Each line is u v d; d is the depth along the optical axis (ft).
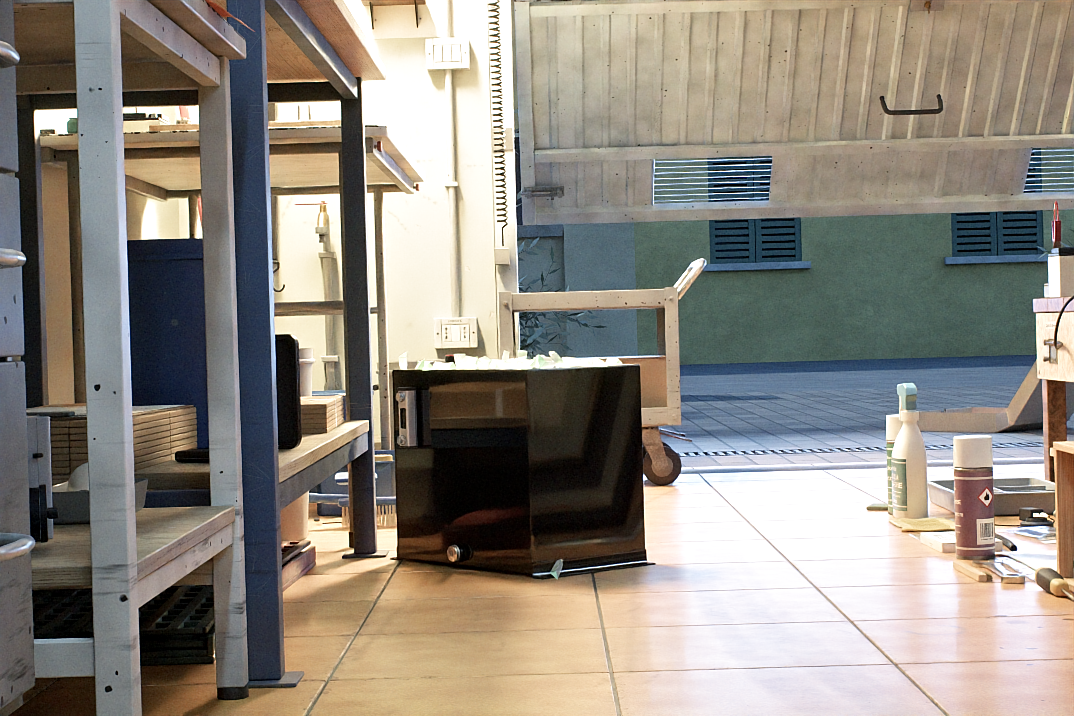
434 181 17.230
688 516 13.497
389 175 13.841
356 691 7.298
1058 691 6.906
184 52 6.458
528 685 7.318
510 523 10.562
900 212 21.071
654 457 16.062
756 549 11.441
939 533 11.478
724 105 20.103
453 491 10.960
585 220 21.067
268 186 7.534
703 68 19.756
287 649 8.314
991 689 6.979
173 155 12.140
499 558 10.647
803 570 10.426
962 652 7.759
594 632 8.532
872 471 16.950
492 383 10.649
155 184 15.293
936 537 11.277
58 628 8.163
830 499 14.453
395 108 17.223
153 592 5.736
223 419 7.185
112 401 5.293
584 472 10.663
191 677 7.700
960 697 6.850
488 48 17.215
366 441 11.532
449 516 10.997
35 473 6.075
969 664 7.489
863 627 8.455
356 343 11.637
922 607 8.983
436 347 17.129
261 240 7.465
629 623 8.759
